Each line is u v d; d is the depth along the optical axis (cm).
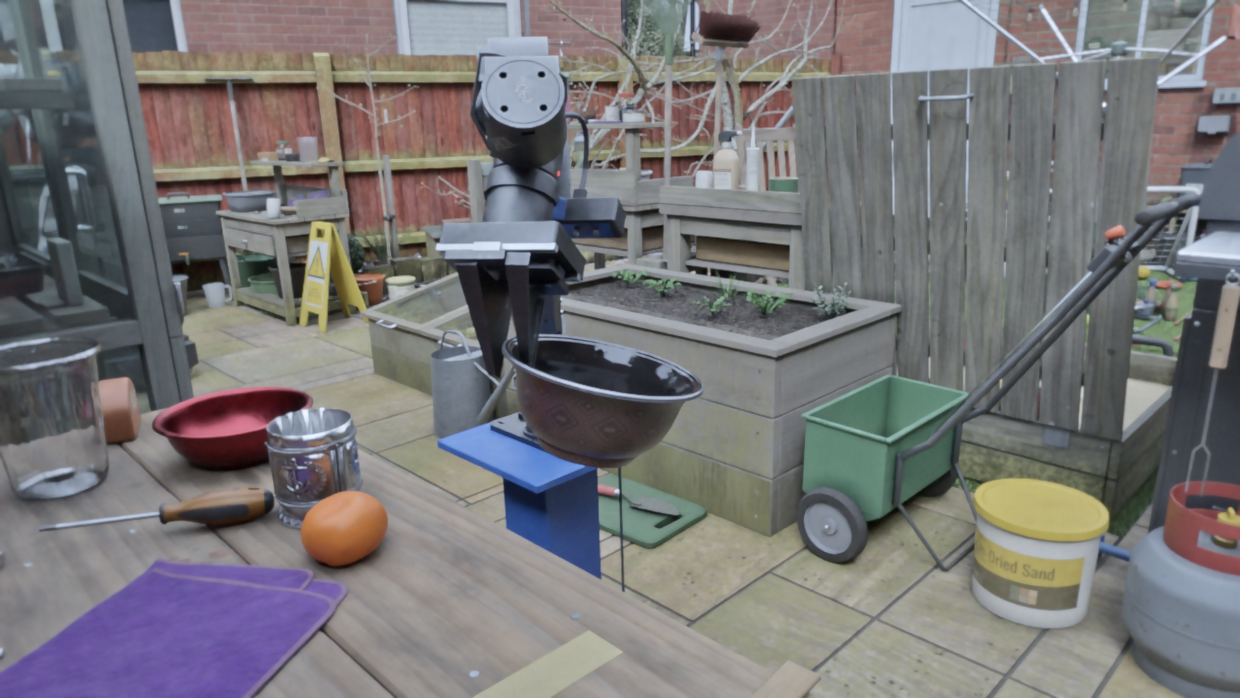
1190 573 157.1
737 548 222.7
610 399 60.8
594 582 65.1
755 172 311.8
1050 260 220.2
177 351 137.0
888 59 760.5
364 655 56.9
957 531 228.9
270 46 686.4
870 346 249.0
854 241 260.4
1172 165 621.8
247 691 53.0
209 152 575.4
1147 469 255.1
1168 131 618.9
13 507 80.7
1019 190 218.9
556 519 115.1
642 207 340.4
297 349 431.4
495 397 291.1
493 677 54.3
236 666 55.0
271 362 408.9
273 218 473.8
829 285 273.6
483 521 75.5
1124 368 217.4
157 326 133.8
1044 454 242.3
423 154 640.4
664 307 286.1
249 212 510.1
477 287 64.0
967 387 252.0
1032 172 214.8
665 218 339.8
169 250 531.4
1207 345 170.9
